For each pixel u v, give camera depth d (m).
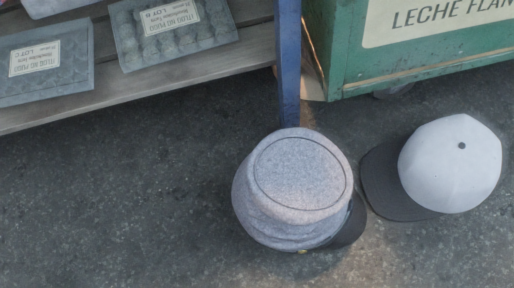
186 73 0.868
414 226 0.989
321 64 0.874
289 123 0.993
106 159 1.084
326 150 0.885
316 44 0.872
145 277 0.982
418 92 1.101
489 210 0.991
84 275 0.990
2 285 0.989
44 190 1.065
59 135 1.113
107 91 0.865
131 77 0.872
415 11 0.734
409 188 0.994
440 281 0.944
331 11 0.711
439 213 0.992
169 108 1.121
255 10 0.911
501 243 0.963
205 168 1.062
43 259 1.006
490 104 1.080
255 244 0.996
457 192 0.935
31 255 1.011
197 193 1.043
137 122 1.113
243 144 1.078
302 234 0.892
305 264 0.975
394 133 1.067
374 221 0.998
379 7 0.709
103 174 1.071
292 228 0.870
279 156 0.861
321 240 0.925
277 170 0.849
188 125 1.103
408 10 0.729
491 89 1.094
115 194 1.052
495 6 0.763
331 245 0.956
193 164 1.067
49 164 1.087
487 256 0.955
